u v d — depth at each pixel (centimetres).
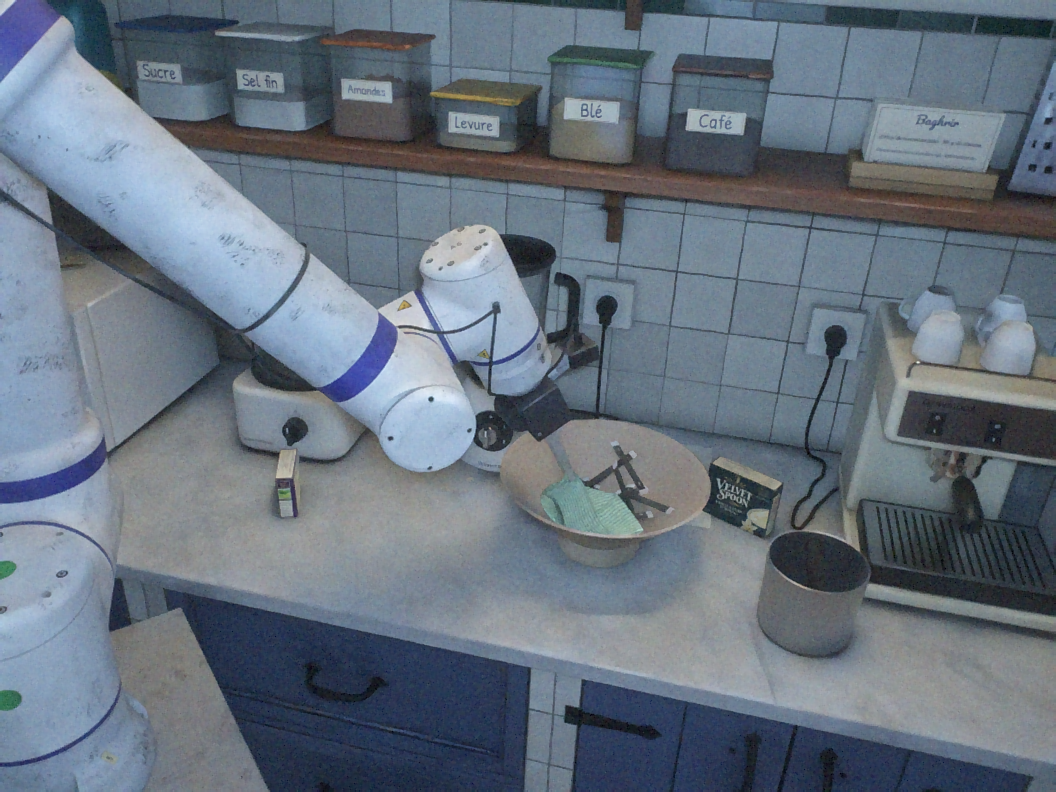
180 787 98.3
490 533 135.9
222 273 77.2
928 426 114.0
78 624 86.1
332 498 142.2
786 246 145.6
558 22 138.6
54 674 85.1
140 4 153.9
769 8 130.6
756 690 110.5
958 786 110.9
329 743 137.3
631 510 131.4
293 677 133.5
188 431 158.1
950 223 114.1
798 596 111.9
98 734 92.0
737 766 118.5
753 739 115.0
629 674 112.5
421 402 88.1
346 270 167.6
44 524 94.5
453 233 105.1
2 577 85.0
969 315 132.3
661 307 155.6
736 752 117.4
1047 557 125.0
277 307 80.0
